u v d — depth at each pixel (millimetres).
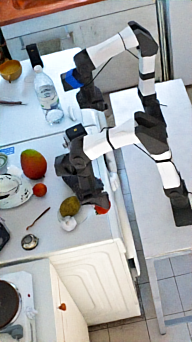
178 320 2151
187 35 2904
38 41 2910
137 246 2584
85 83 1698
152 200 1694
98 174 1863
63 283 1905
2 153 2005
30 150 1837
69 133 1843
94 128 2028
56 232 1729
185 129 1877
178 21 2811
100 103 1806
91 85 1716
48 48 2891
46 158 1969
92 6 2771
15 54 2961
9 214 1821
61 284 1807
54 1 3121
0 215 1826
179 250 1553
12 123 2144
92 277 1901
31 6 3135
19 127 2118
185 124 1894
